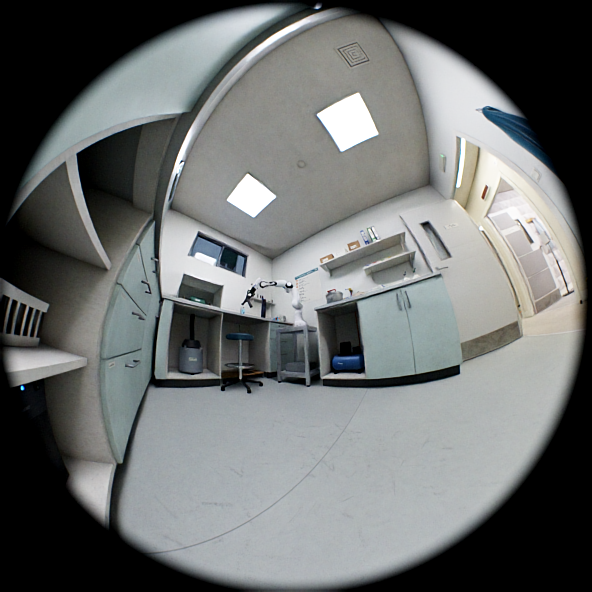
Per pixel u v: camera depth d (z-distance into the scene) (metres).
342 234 2.107
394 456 0.180
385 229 1.585
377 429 0.368
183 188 1.227
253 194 1.614
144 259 0.299
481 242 0.514
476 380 0.251
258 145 0.947
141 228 0.214
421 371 0.653
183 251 1.631
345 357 1.300
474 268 0.609
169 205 1.343
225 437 0.377
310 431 0.471
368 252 1.655
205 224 2.012
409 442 0.208
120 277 0.174
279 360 1.584
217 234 2.205
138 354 0.369
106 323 0.129
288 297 2.611
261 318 1.839
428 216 1.034
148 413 0.319
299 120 0.675
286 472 0.215
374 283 1.593
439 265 0.933
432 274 0.738
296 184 1.537
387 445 0.247
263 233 2.472
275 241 2.720
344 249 1.771
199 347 1.235
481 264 0.537
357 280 1.772
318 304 2.123
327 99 0.404
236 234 2.406
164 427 0.287
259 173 1.327
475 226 0.564
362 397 0.776
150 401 0.436
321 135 0.841
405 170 1.005
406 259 1.279
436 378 0.576
